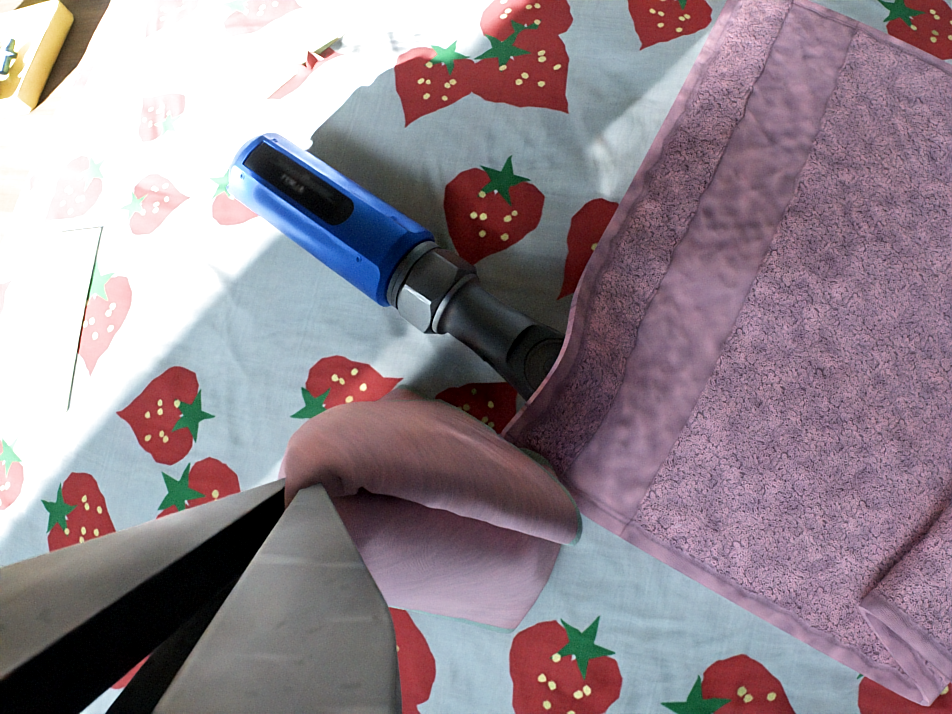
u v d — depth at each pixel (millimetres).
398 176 312
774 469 241
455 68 322
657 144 286
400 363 286
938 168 257
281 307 305
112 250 336
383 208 266
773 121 279
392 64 324
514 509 160
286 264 311
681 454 249
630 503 248
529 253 288
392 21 340
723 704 224
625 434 252
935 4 283
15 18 406
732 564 235
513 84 314
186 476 292
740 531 237
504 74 316
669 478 248
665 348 261
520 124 307
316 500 93
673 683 230
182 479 292
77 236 344
